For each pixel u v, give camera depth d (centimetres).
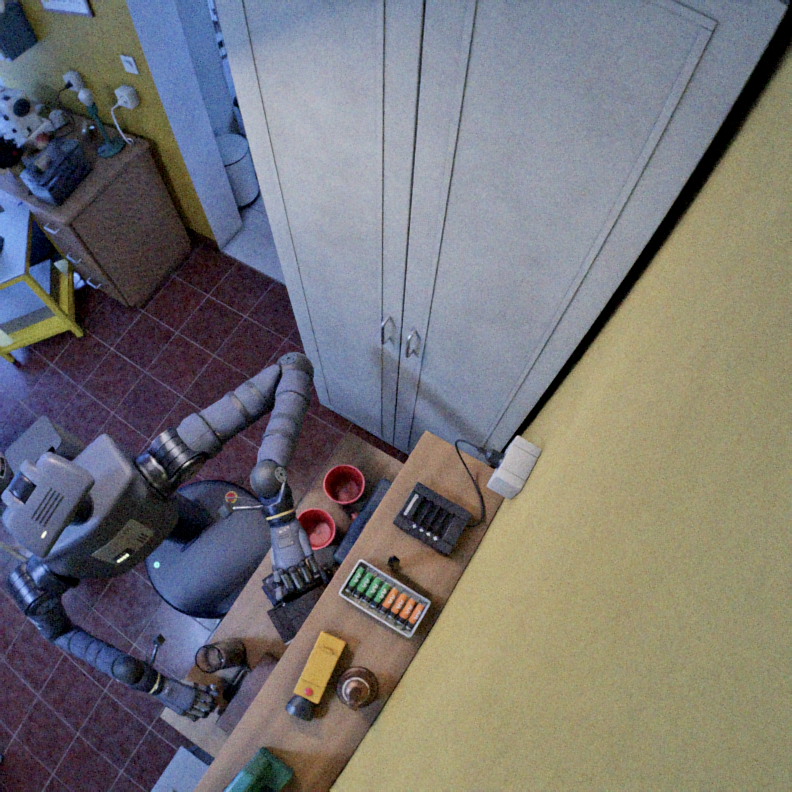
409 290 111.8
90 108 174.5
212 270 263.5
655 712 14.6
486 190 75.5
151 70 162.9
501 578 55.6
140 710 183.8
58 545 92.1
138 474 100.6
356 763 70.5
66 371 240.6
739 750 9.9
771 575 13.0
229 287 259.4
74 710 181.4
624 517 29.1
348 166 87.6
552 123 59.2
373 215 96.1
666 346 39.8
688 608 16.7
